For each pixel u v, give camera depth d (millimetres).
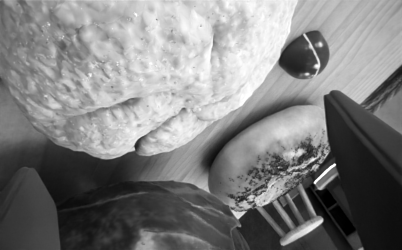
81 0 87
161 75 102
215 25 102
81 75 96
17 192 71
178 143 143
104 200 195
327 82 290
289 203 2535
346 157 68
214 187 292
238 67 114
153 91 109
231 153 268
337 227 4582
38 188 78
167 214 186
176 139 137
